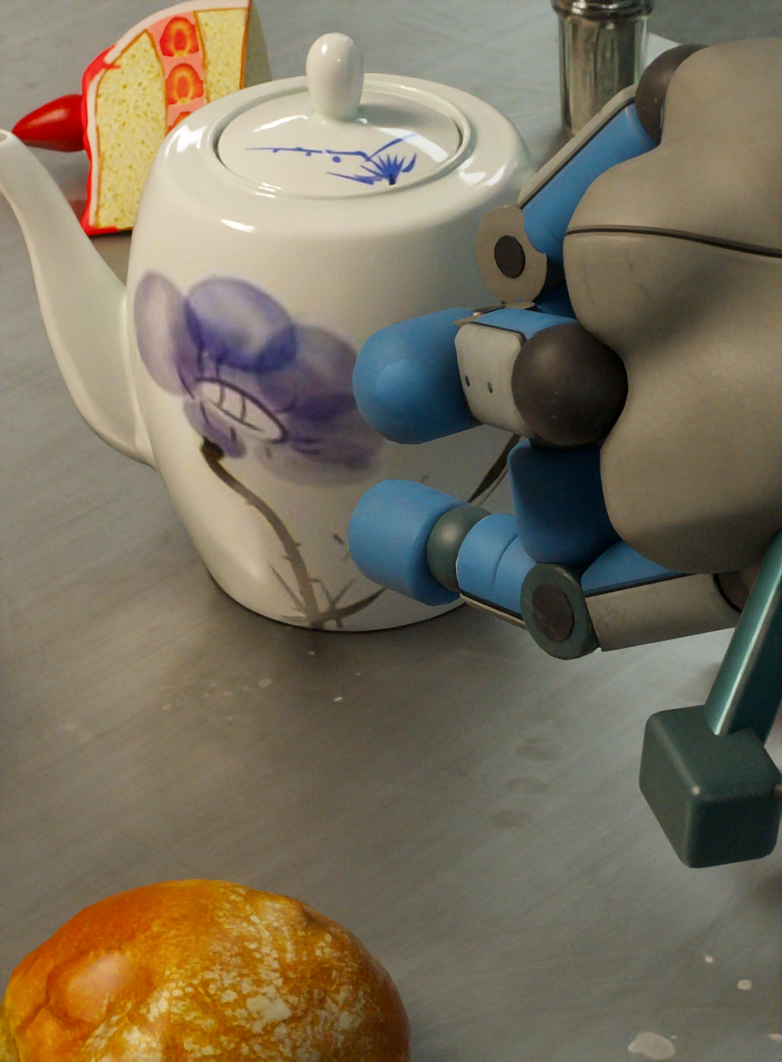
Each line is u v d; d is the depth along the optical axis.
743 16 3.330
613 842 0.794
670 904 0.772
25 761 0.833
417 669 0.864
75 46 1.255
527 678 0.859
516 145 0.840
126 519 0.937
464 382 0.559
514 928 0.766
